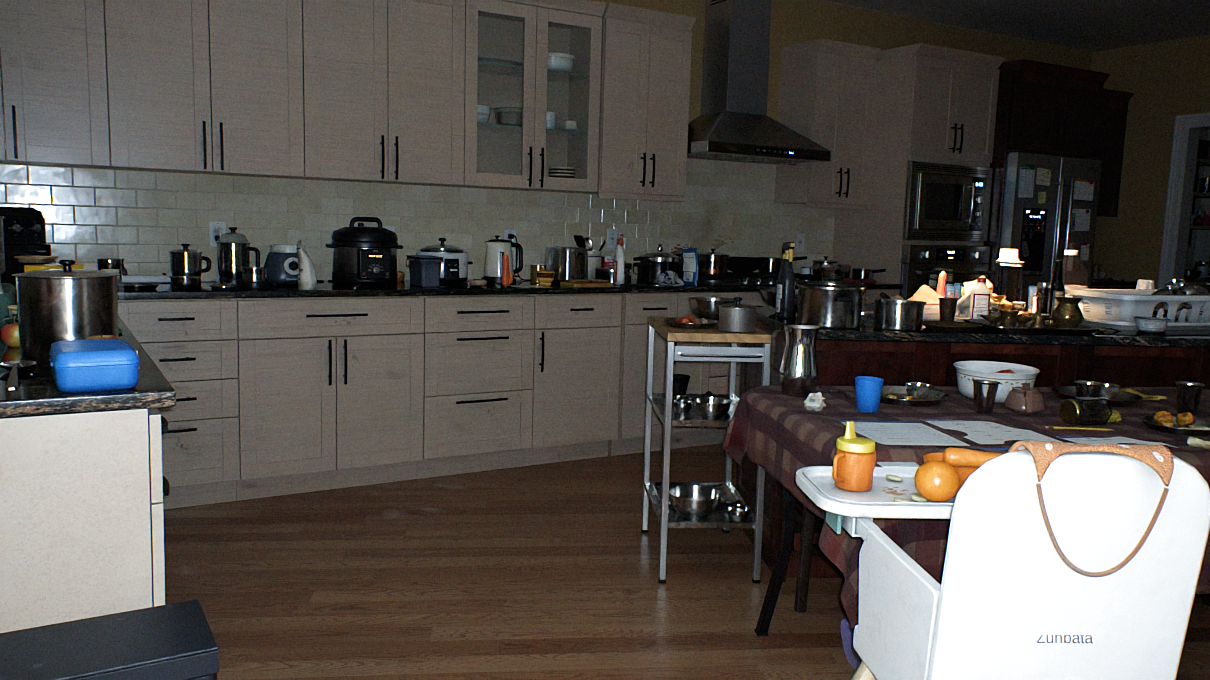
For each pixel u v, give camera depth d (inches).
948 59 231.45
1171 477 48.43
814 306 120.98
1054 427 93.32
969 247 240.31
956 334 119.06
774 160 223.37
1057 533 49.77
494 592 123.51
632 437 195.57
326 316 158.83
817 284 120.15
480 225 198.07
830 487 70.71
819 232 247.53
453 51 177.56
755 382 144.47
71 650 57.37
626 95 198.38
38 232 145.94
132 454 65.00
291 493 164.31
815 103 224.96
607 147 197.06
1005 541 49.71
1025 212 242.46
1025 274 244.88
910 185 228.29
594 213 211.91
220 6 156.34
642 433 196.76
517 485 173.79
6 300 92.35
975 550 49.74
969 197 238.96
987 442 86.13
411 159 176.11
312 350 159.58
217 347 151.79
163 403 65.60
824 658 107.45
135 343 88.42
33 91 144.82
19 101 143.80
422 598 120.93
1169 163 279.00
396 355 167.59
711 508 129.91
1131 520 49.84
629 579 129.37
